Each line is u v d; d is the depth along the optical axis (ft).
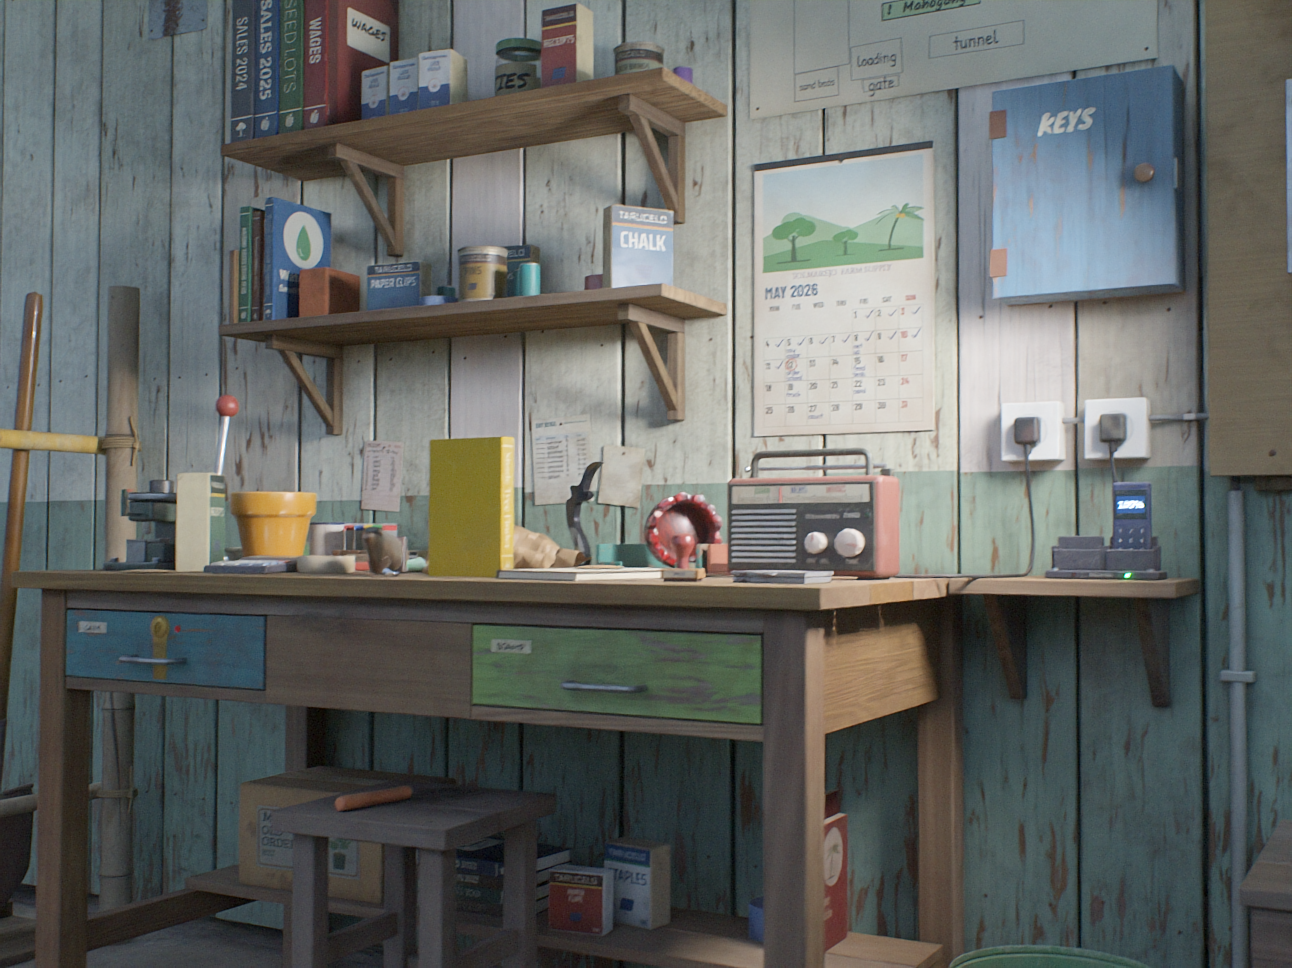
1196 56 6.751
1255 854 6.505
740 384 7.805
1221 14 6.538
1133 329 6.824
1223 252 6.505
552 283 8.407
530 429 8.453
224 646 6.820
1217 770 6.592
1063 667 6.937
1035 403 6.901
